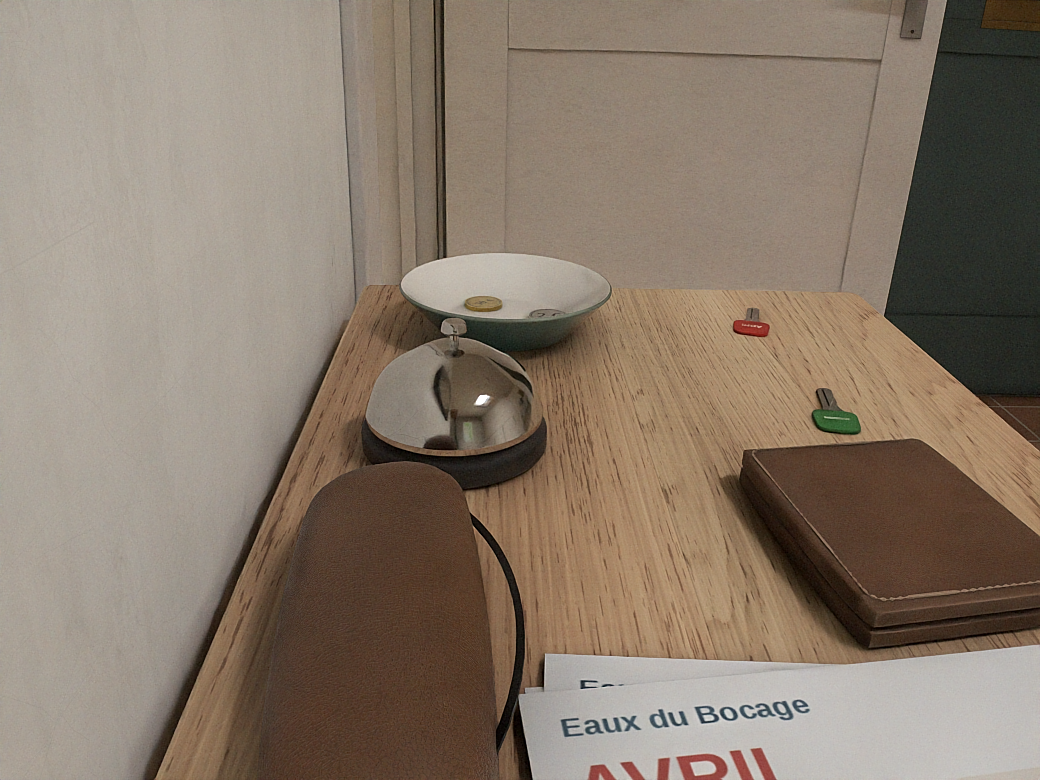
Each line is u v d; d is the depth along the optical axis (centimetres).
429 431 35.7
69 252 21.4
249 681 26.3
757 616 29.8
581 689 25.8
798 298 61.3
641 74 156.0
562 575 31.6
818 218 172.1
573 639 28.5
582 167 162.0
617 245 169.4
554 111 156.9
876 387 47.6
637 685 26.0
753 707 25.3
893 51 158.9
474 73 151.7
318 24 51.6
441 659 21.9
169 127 27.9
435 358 37.1
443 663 21.8
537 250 167.8
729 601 30.5
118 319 24.3
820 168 167.7
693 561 32.6
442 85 159.7
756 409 44.7
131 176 25.0
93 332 22.8
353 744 19.6
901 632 28.1
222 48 33.3
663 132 161.0
